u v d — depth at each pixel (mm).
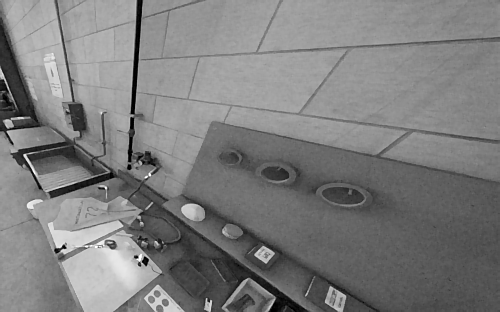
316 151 500
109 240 970
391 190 424
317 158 505
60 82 1902
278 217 660
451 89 330
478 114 321
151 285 777
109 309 691
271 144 580
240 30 536
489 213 341
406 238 436
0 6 2528
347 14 383
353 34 387
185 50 693
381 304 527
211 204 896
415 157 390
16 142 2189
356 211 487
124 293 743
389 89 380
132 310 693
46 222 1085
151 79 890
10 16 2346
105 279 792
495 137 317
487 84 305
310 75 462
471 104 322
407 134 386
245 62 559
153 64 842
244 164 678
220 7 551
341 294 571
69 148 2207
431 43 327
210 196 879
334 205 493
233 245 739
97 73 1258
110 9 912
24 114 3913
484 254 363
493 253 355
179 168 998
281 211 642
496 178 331
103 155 1648
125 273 818
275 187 625
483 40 294
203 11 591
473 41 300
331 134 476
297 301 563
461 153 348
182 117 837
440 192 373
